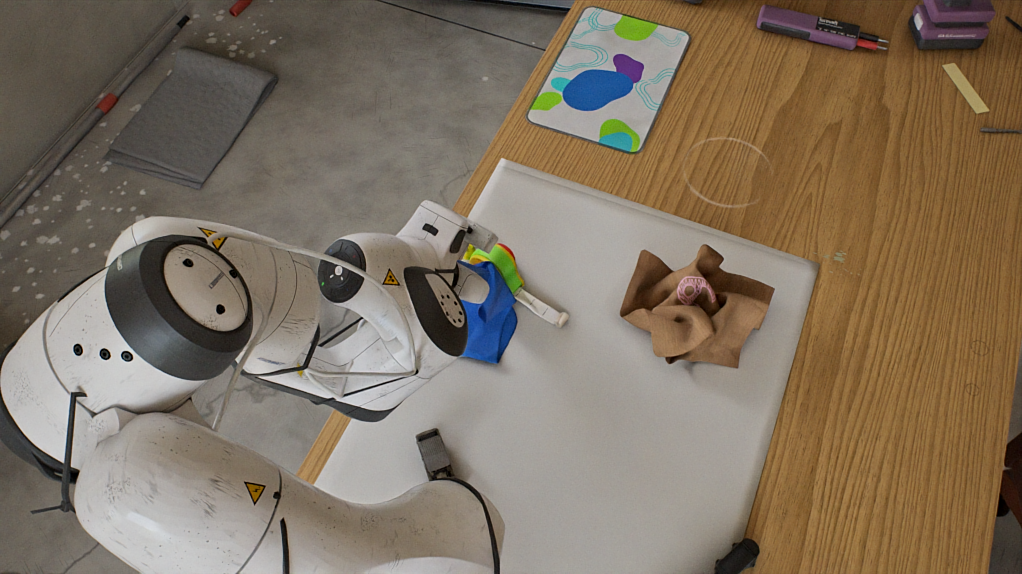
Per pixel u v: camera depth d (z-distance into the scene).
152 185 2.390
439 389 1.226
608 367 1.245
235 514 0.587
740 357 1.253
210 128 2.470
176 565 0.577
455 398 1.219
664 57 1.573
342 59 2.648
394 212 2.342
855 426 1.198
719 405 1.214
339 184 2.393
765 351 1.259
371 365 0.959
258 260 0.735
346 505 0.681
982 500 1.143
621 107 1.509
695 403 1.215
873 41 1.582
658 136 1.476
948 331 1.277
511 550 1.108
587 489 1.150
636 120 1.493
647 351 1.258
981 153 1.458
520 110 1.507
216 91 2.546
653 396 1.221
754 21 1.626
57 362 0.585
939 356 1.256
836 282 1.322
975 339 1.270
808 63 1.568
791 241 1.362
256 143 2.471
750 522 1.128
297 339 0.787
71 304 0.591
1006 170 1.438
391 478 1.158
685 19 1.629
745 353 1.257
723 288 1.310
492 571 0.745
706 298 1.246
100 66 2.530
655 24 1.619
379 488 1.150
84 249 2.278
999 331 1.278
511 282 1.291
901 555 1.105
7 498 1.925
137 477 0.558
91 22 2.441
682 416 1.205
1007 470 1.831
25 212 2.342
